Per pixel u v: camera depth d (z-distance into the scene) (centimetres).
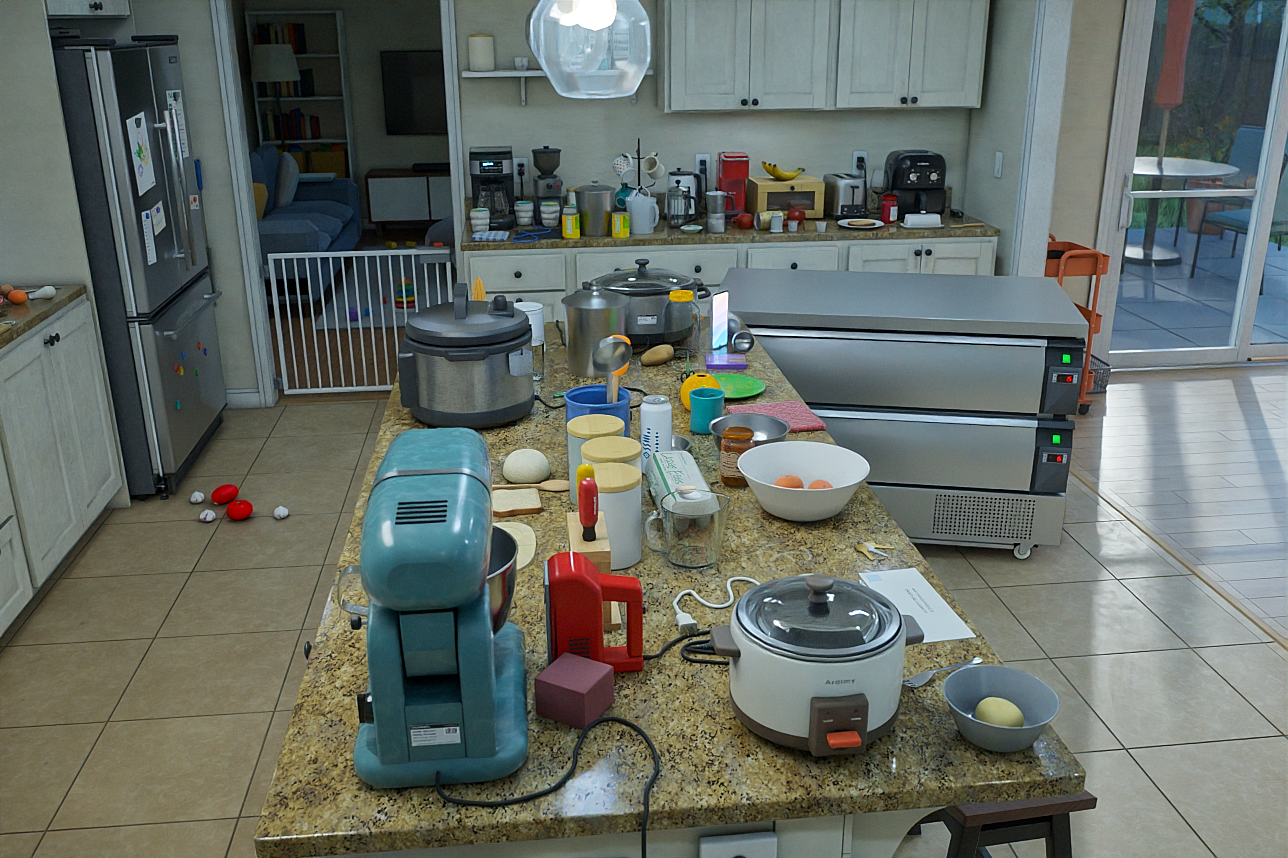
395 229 1041.6
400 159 1024.3
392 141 1018.2
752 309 387.6
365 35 985.3
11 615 345.1
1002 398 381.5
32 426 366.4
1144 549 410.9
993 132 531.8
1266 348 627.2
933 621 182.2
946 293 407.9
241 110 526.3
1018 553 403.7
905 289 414.2
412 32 988.8
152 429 447.9
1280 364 624.3
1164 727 308.3
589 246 494.6
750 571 199.4
